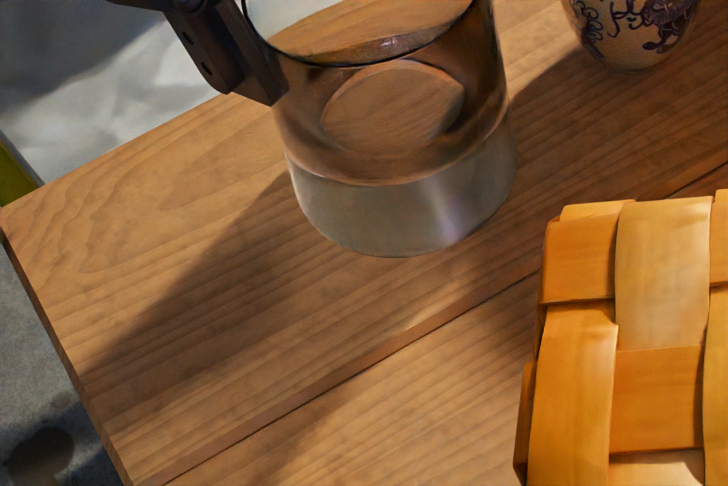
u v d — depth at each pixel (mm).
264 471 453
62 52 820
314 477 448
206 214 521
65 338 498
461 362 465
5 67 821
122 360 488
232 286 499
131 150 547
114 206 531
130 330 495
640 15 485
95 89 797
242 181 528
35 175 767
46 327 505
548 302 325
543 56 541
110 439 470
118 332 496
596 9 489
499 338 468
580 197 497
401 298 484
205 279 503
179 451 462
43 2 850
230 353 482
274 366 476
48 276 516
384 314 481
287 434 460
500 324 471
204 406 471
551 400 306
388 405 460
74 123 784
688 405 295
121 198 533
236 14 427
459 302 480
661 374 302
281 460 454
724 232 318
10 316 1624
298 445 456
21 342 1599
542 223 493
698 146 502
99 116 784
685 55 529
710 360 296
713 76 521
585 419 300
